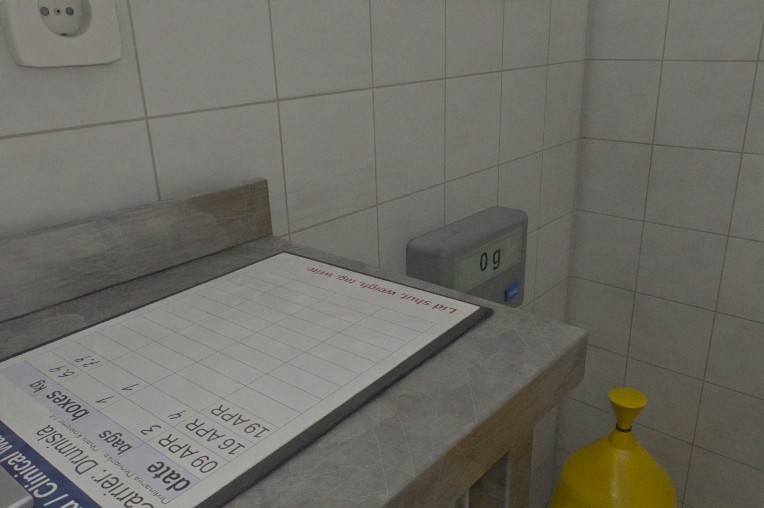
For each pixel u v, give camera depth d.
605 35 1.148
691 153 1.104
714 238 1.118
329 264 0.547
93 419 0.334
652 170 1.158
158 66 0.551
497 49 0.946
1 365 0.393
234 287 0.501
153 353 0.402
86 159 0.520
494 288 0.875
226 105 0.611
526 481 0.466
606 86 1.173
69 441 0.317
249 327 0.433
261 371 0.376
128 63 0.530
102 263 0.511
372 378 0.365
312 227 0.733
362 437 0.319
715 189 1.094
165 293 0.505
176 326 0.438
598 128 1.205
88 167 0.523
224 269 0.552
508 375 0.371
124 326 0.440
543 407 0.390
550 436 1.443
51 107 0.492
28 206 0.494
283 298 0.478
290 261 0.554
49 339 0.434
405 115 0.817
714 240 1.119
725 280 1.125
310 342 0.409
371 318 0.440
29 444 0.315
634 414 1.135
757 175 1.044
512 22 0.962
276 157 0.671
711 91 1.055
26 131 0.482
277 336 0.419
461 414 0.335
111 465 0.298
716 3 1.015
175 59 0.561
